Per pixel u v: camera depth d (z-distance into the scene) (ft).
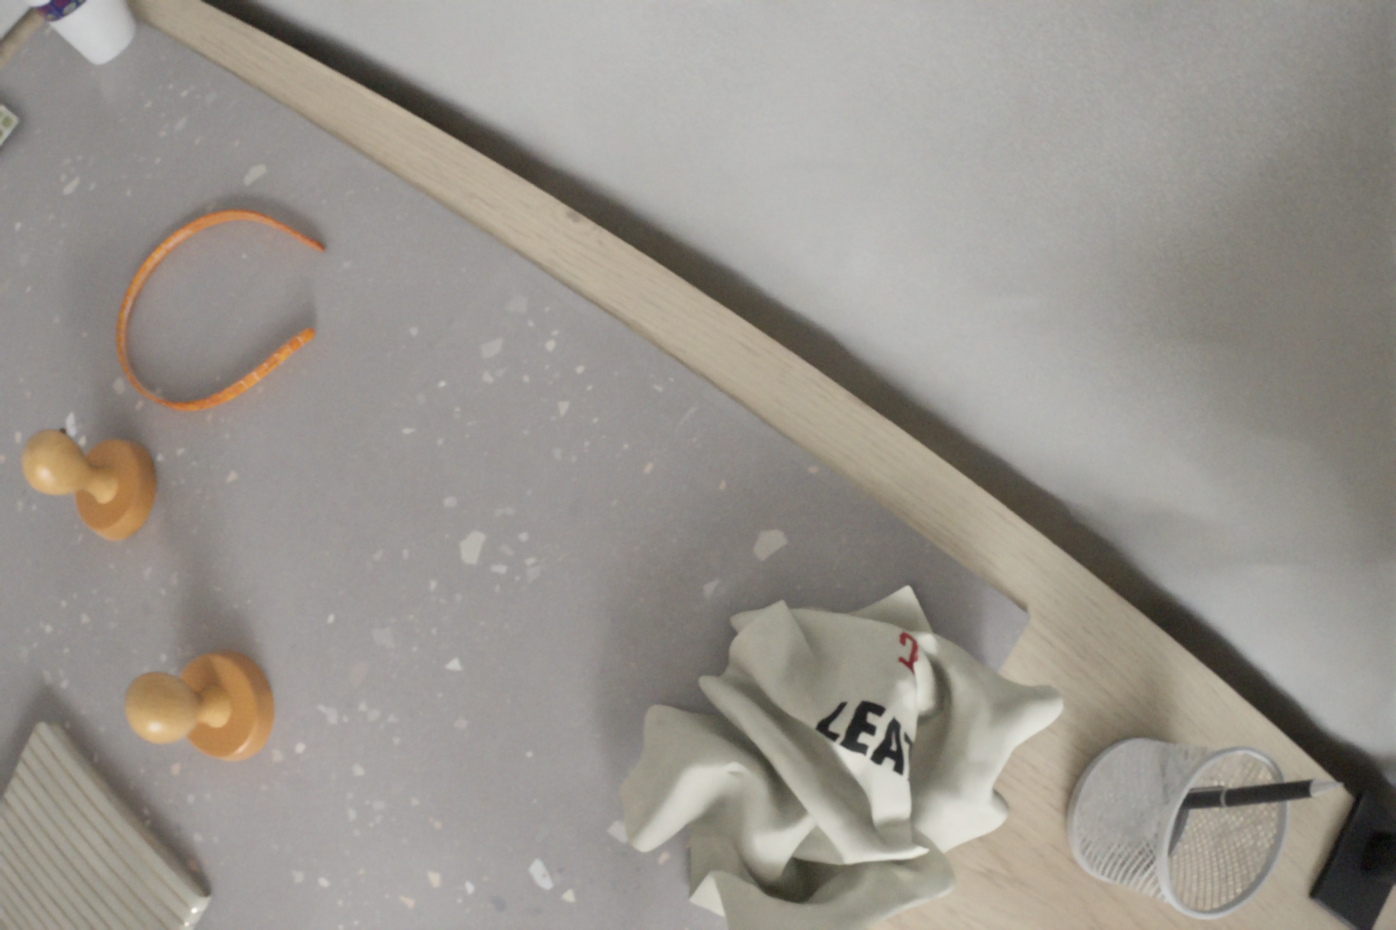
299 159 1.458
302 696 1.230
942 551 1.318
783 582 1.300
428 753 1.220
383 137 1.483
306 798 1.191
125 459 1.254
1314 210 0.563
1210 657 1.480
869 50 0.810
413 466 1.323
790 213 1.216
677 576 1.297
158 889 1.085
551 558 1.297
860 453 1.362
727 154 1.179
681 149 1.244
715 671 1.265
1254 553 1.080
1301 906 1.175
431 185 1.458
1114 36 0.582
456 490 1.317
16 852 1.068
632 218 1.579
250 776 1.193
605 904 1.175
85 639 1.227
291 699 1.228
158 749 1.191
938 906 1.193
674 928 1.168
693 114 1.136
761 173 1.169
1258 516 1.002
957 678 1.101
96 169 1.458
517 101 1.420
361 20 1.464
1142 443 1.088
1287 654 1.228
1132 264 0.818
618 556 1.301
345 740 1.217
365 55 1.617
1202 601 1.324
